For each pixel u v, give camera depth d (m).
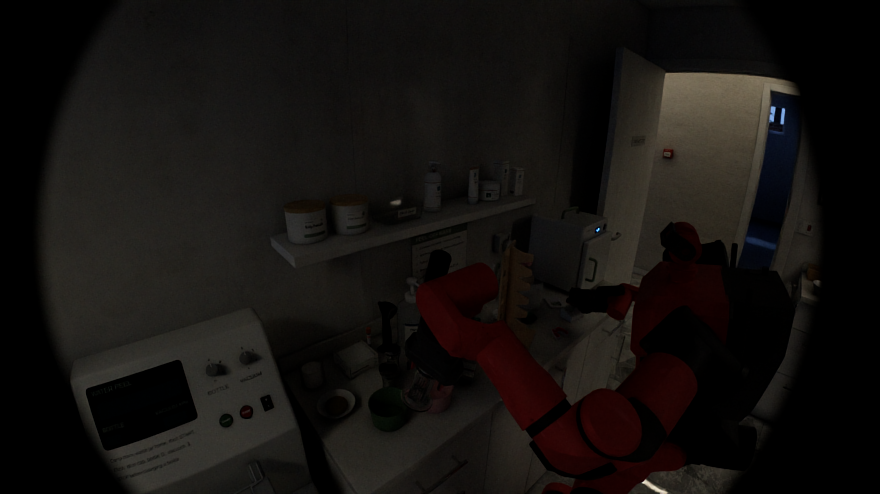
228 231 0.887
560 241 1.553
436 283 0.502
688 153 3.183
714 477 1.484
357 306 1.222
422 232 1.061
